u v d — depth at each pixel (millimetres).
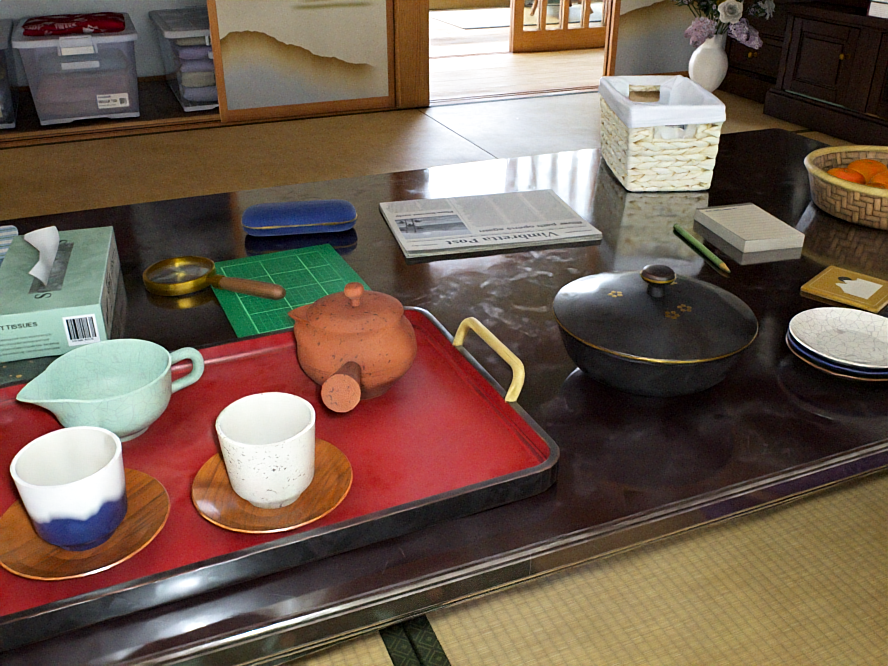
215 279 1015
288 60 3142
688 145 1323
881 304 982
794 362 873
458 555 621
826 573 1077
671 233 1200
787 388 828
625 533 657
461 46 4680
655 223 1235
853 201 1210
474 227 1203
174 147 2855
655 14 3643
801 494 748
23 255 988
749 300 1005
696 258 1119
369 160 2714
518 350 896
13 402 786
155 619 565
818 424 772
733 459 725
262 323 945
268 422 669
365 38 3215
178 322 953
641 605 1031
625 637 986
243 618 566
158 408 724
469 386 817
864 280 1041
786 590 1052
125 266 1094
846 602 1033
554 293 1022
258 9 3023
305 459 627
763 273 1076
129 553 584
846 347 857
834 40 2947
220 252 1136
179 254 1130
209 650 549
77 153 2796
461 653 966
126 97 3143
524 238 1163
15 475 566
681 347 743
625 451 735
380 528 623
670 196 1344
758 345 906
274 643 567
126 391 781
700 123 1300
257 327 937
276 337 874
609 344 754
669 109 1286
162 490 645
